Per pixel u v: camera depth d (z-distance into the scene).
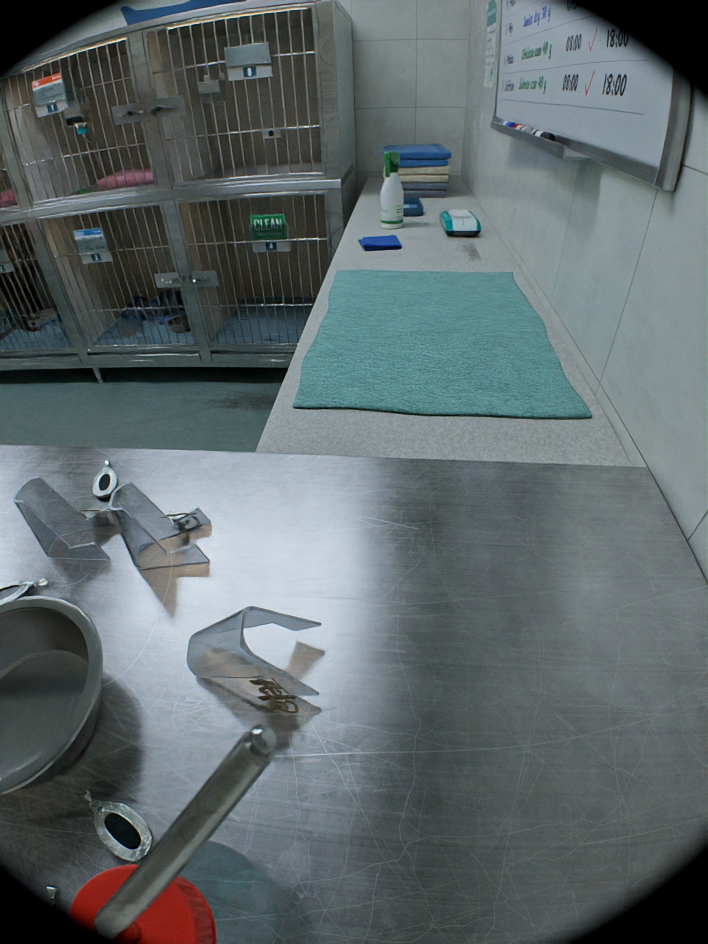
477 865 0.241
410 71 1.934
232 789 0.086
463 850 0.248
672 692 0.307
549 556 0.409
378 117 2.086
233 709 0.321
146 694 0.330
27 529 0.463
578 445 0.571
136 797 0.276
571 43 0.631
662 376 0.476
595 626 0.354
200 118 2.006
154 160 1.713
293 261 2.600
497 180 1.342
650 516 0.437
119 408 2.327
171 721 0.315
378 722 0.310
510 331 0.813
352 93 1.957
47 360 2.427
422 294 0.962
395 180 1.314
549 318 0.860
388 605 0.380
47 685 0.334
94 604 0.391
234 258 2.609
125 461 0.541
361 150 2.197
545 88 0.801
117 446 2.080
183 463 0.533
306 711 0.318
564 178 0.767
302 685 0.310
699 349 0.408
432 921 0.221
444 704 0.317
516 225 1.123
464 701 0.318
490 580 0.393
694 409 0.418
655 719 0.295
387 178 1.317
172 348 2.306
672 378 0.457
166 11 1.461
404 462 0.516
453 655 0.344
